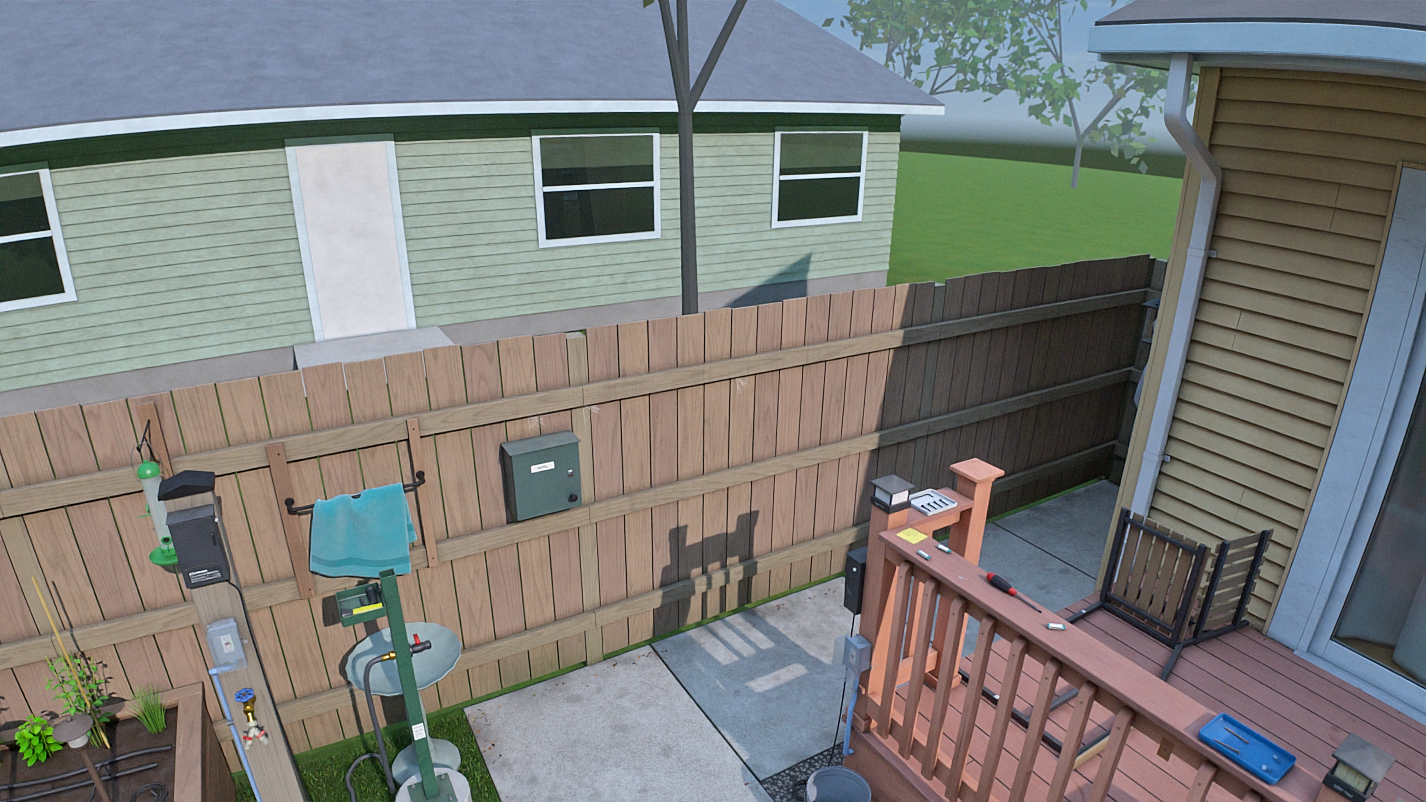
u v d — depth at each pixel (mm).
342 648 3228
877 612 2766
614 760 3353
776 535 4296
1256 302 3252
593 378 3395
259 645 3038
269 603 2965
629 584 3890
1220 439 3520
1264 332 3242
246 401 2721
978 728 2973
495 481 3328
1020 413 5054
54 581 2563
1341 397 2980
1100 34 3140
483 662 3562
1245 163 3169
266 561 2945
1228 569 3290
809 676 3864
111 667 2759
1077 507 5501
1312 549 3186
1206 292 3449
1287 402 3207
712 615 4257
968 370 4643
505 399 3194
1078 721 2010
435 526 3259
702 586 4091
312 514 2979
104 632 2672
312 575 3025
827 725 3548
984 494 2847
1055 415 5269
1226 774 1674
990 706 3084
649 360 3507
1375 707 2917
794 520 4328
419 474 3071
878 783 2947
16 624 2532
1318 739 2787
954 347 4508
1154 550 3402
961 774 2496
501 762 3333
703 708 3656
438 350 3015
